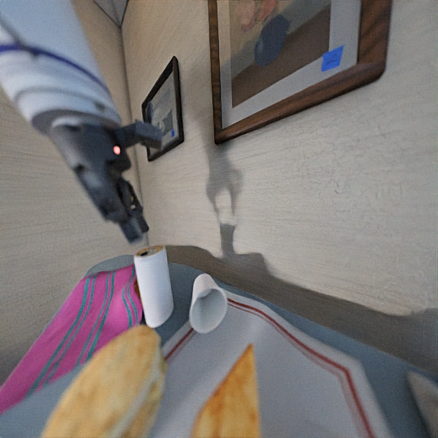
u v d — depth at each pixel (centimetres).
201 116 42.4
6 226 42.9
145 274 18.2
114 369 10.8
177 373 14.2
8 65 9.0
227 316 21.5
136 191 85.9
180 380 13.6
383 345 22.4
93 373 10.6
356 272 23.6
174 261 71.7
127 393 9.4
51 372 14.3
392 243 20.1
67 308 22.8
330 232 25.3
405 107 17.3
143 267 18.0
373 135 19.7
